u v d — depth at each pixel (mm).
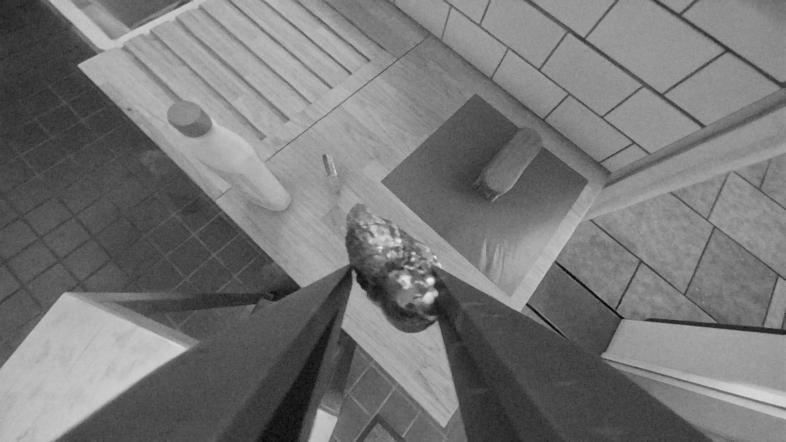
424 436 1129
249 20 554
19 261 1140
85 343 371
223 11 545
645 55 378
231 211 427
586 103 477
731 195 1730
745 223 1676
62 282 1136
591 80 446
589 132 510
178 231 1254
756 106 346
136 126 1381
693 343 1038
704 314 1455
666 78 380
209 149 265
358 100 520
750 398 800
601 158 531
